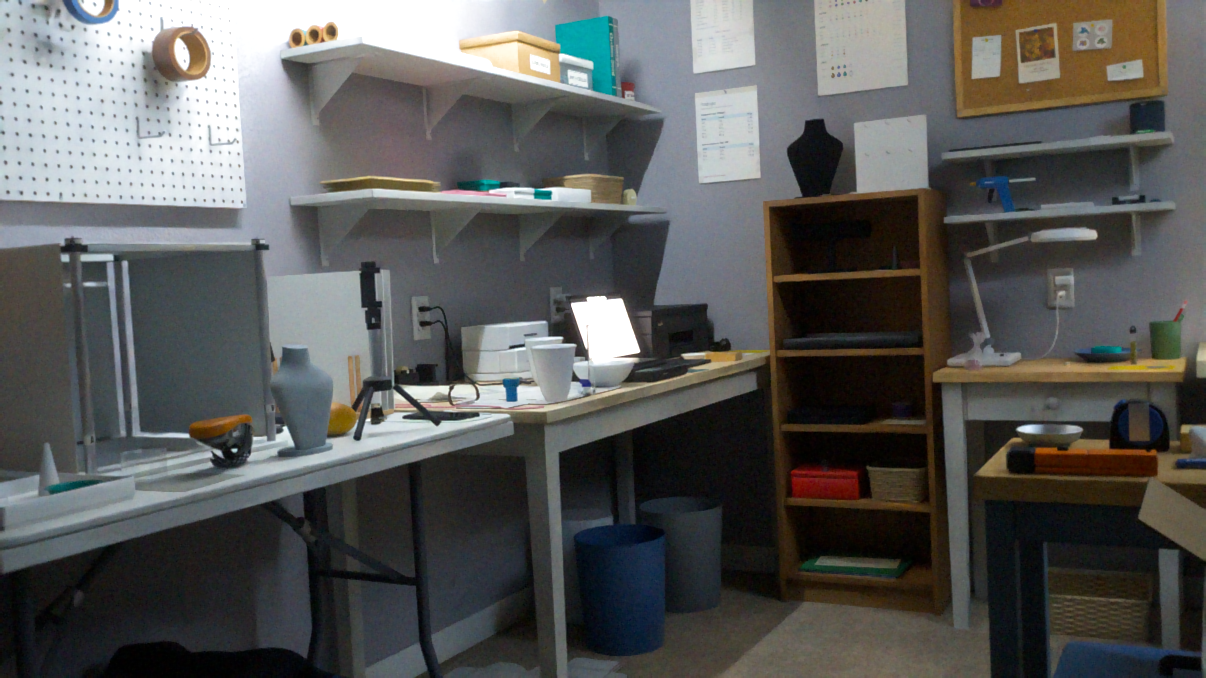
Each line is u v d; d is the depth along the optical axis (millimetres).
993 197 3339
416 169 2995
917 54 3417
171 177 2262
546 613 2361
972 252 3282
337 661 2688
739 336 3750
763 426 3733
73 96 2072
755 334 3723
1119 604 2916
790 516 3464
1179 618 2864
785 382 3451
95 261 2084
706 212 3774
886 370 3500
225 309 2021
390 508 2871
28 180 1990
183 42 2260
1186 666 1317
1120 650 1419
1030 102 3262
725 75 3709
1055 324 3287
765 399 3596
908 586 3241
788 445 3463
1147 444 1365
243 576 2436
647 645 3022
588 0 3842
